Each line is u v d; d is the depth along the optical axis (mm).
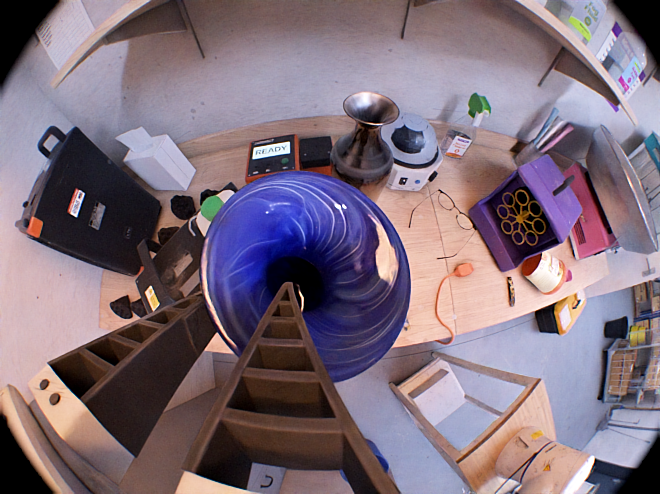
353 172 316
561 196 323
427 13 235
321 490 724
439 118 548
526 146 524
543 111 405
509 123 509
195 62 302
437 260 487
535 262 420
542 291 421
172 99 376
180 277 345
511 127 524
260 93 444
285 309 78
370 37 315
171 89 346
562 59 181
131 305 374
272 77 404
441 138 609
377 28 291
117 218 344
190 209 489
